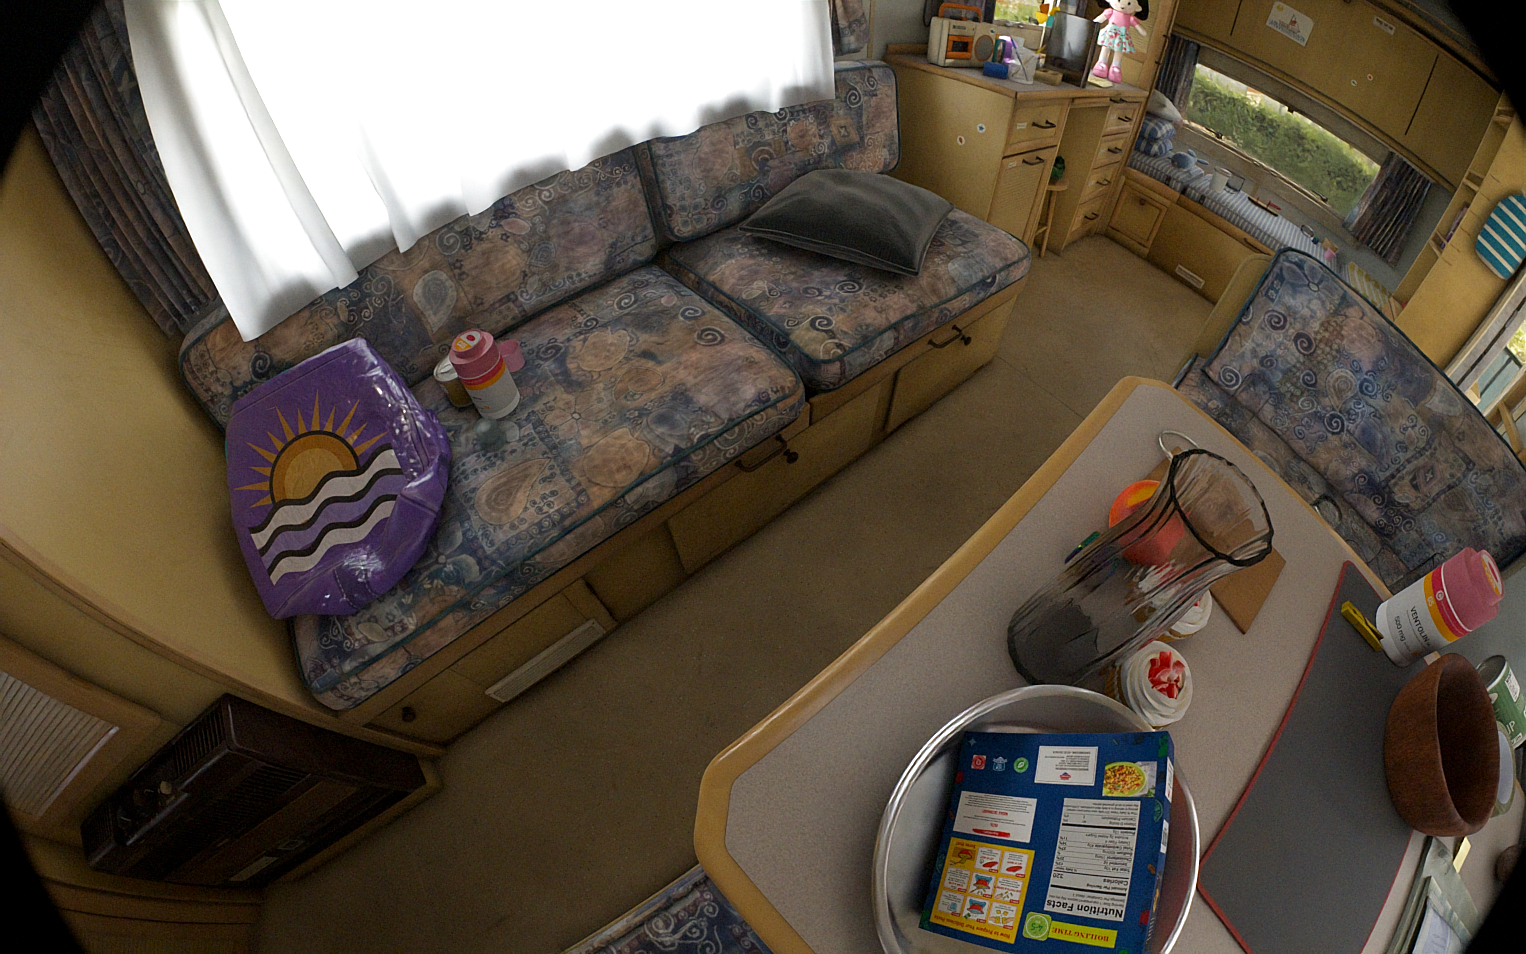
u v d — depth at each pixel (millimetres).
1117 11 1232
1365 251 1369
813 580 1146
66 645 214
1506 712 169
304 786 523
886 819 238
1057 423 1404
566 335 936
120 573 298
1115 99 1350
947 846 254
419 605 640
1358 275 1346
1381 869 180
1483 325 624
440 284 795
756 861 279
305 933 606
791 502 1241
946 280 1049
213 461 592
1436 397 449
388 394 643
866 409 1135
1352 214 1320
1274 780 261
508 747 925
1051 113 1216
